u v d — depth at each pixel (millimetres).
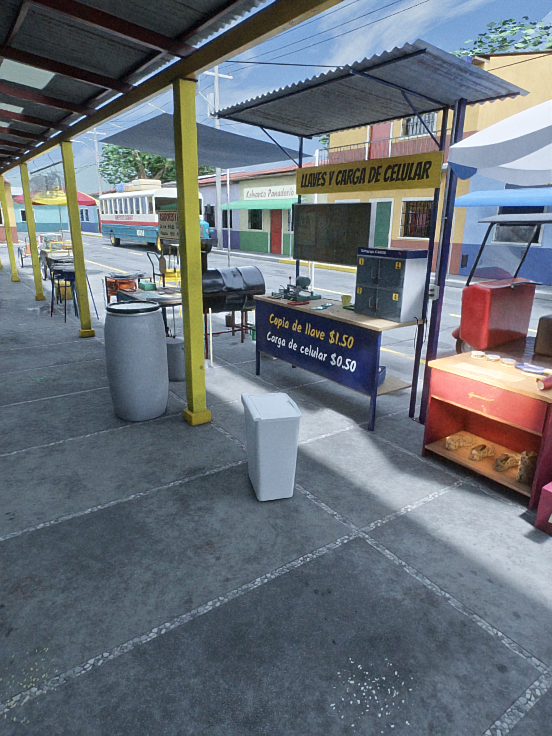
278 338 4774
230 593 2198
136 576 2290
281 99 3662
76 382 4937
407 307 3756
